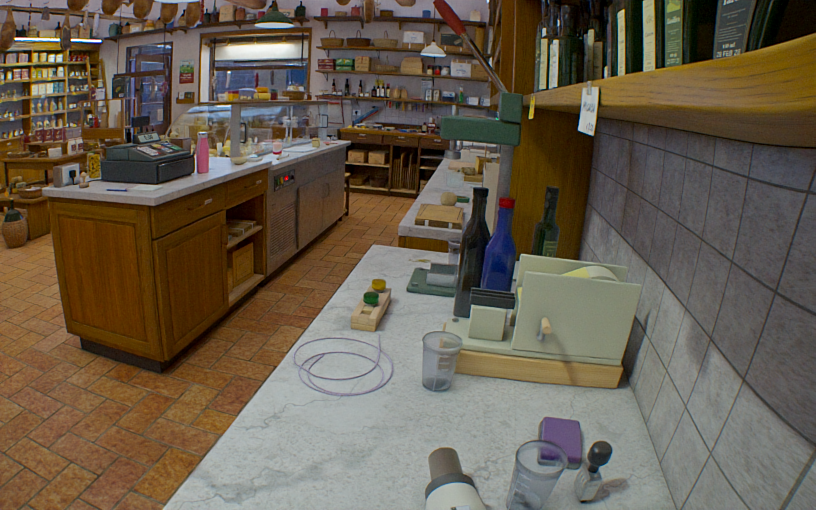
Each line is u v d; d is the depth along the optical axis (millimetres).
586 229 1282
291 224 3807
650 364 675
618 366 735
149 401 2103
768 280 365
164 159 2327
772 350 344
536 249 1065
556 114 1254
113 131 5721
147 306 2191
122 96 5607
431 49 6089
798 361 311
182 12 7560
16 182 4414
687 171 602
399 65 6934
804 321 311
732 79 140
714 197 506
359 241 4720
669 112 229
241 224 3185
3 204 4525
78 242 2217
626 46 396
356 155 6860
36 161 4518
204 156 2589
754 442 345
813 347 300
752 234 403
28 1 5008
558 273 816
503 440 636
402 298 1126
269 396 734
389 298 1094
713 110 159
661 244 703
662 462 530
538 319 755
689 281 571
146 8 4249
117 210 2091
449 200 2078
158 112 7875
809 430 294
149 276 2138
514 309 856
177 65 7857
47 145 5197
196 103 7957
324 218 4566
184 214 2290
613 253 993
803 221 323
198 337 2690
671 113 234
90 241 2191
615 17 448
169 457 1752
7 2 4653
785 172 350
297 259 4144
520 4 1192
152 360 2328
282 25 4156
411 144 6554
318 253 4321
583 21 990
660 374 623
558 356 762
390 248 1492
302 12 6917
